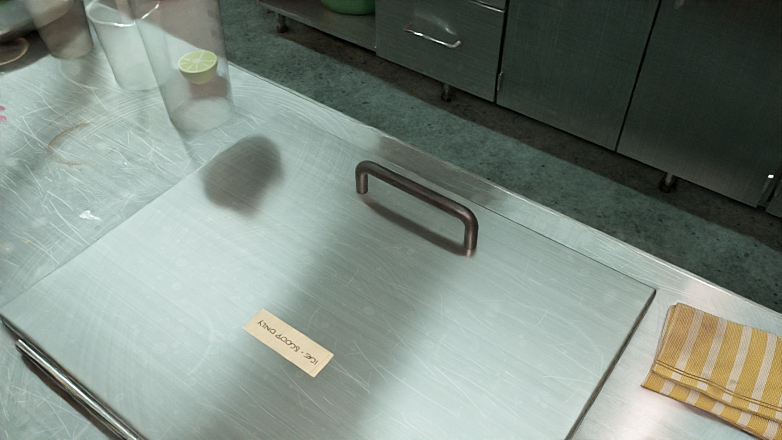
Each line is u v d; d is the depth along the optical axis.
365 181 0.634
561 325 0.537
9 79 0.803
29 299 0.557
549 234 0.624
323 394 0.495
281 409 0.486
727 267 1.776
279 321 0.540
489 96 2.071
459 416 0.482
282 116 0.729
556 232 0.625
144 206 0.634
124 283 0.568
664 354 0.520
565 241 0.618
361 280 0.570
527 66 1.922
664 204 1.942
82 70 0.816
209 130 0.733
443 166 0.691
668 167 1.837
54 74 0.810
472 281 0.568
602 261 0.601
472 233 0.578
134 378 0.505
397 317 0.543
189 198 0.640
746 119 1.629
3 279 0.589
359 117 2.234
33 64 0.825
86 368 0.511
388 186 0.651
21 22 0.838
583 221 1.896
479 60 2.013
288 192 0.645
